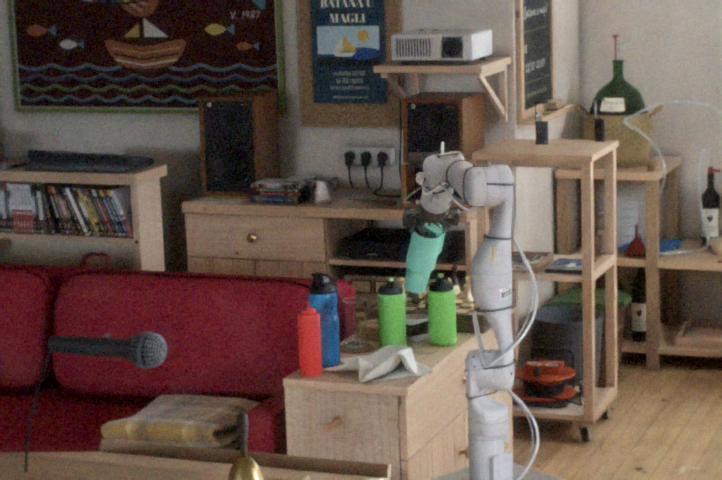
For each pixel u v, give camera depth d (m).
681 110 7.182
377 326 4.742
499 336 3.893
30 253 6.647
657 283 6.889
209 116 6.551
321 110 6.712
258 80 6.774
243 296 5.026
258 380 4.986
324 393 4.355
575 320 6.629
